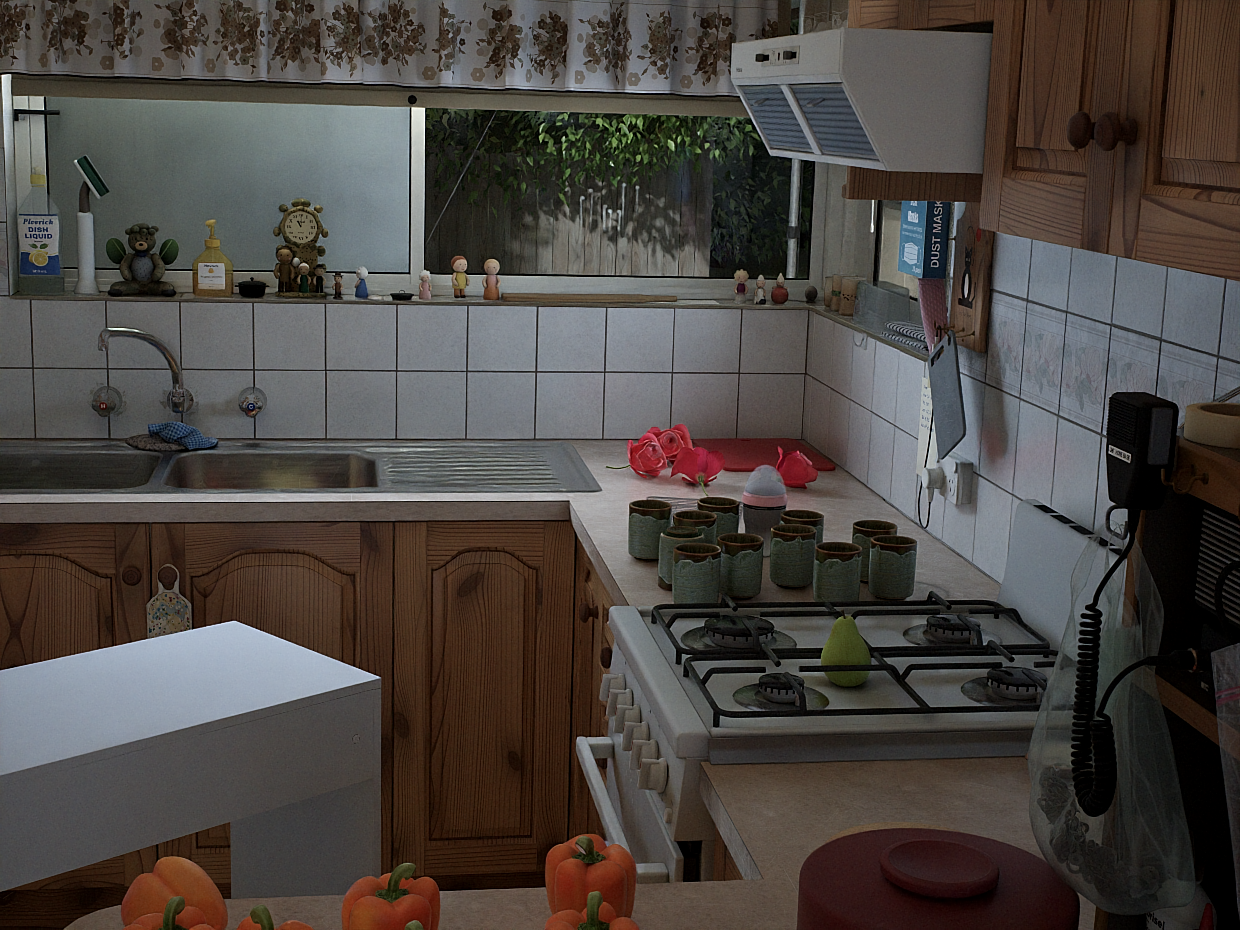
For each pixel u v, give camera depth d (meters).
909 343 3.410
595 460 3.799
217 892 1.535
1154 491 1.385
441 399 3.960
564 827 3.562
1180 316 2.262
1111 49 1.707
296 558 3.381
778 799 1.957
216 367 3.872
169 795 2.490
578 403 4.008
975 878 1.480
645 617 2.576
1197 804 1.517
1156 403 1.367
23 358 3.808
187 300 3.832
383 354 3.920
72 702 2.580
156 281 3.849
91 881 3.439
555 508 3.407
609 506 3.366
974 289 2.952
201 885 1.523
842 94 2.063
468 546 3.416
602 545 3.066
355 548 3.383
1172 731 1.500
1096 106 1.741
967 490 3.008
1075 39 1.791
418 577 3.413
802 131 2.350
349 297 3.940
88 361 3.829
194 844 3.460
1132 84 1.662
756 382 4.060
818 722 2.154
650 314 3.991
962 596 2.809
